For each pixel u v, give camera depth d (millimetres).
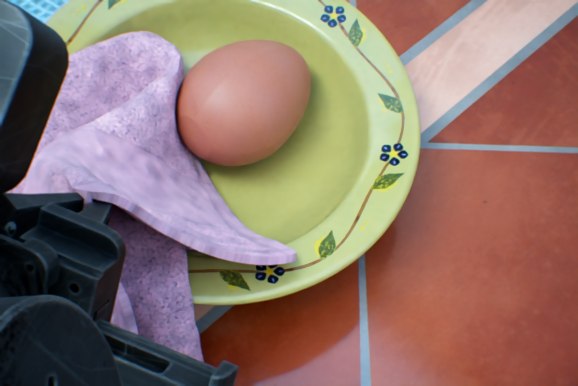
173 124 489
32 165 431
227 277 451
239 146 489
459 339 492
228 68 486
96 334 220
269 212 513
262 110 485
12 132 252
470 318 498
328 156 527
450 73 582
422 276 509
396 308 499
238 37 551
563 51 595
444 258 516
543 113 569
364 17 533
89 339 217
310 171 525
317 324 492
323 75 539
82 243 315
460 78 580
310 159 529
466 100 572
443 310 500
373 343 488
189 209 471
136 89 503
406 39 594
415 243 520
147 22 535
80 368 213
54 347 204
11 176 261
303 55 544
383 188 482
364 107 513
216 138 486
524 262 517
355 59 523
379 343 489
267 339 487
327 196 510
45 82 259
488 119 565
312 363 481
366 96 513
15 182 265
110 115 463
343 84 529
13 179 263
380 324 494
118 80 497
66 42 510
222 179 524
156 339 442
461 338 492
